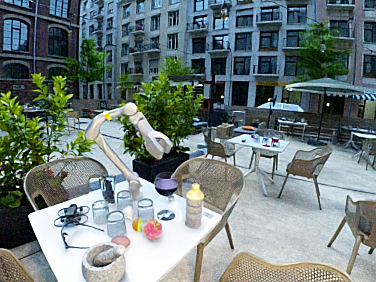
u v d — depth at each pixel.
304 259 1.352
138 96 2.314
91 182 2.539
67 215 0.724
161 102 2.414
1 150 1.167
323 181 2.981
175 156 3.020
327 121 6.989
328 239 1.560
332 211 2.047
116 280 0.465
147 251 0.633
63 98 1.405
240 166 3.671
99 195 0.995
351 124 6.500
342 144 6.082
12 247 1.219
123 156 3.934
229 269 0.777
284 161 4.089
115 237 0.618
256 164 2.760
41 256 1.225
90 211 0.840
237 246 1.557
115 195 1.011
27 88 7.881
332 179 3.062
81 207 0.820
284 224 1.858
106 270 0.446
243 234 1.718
